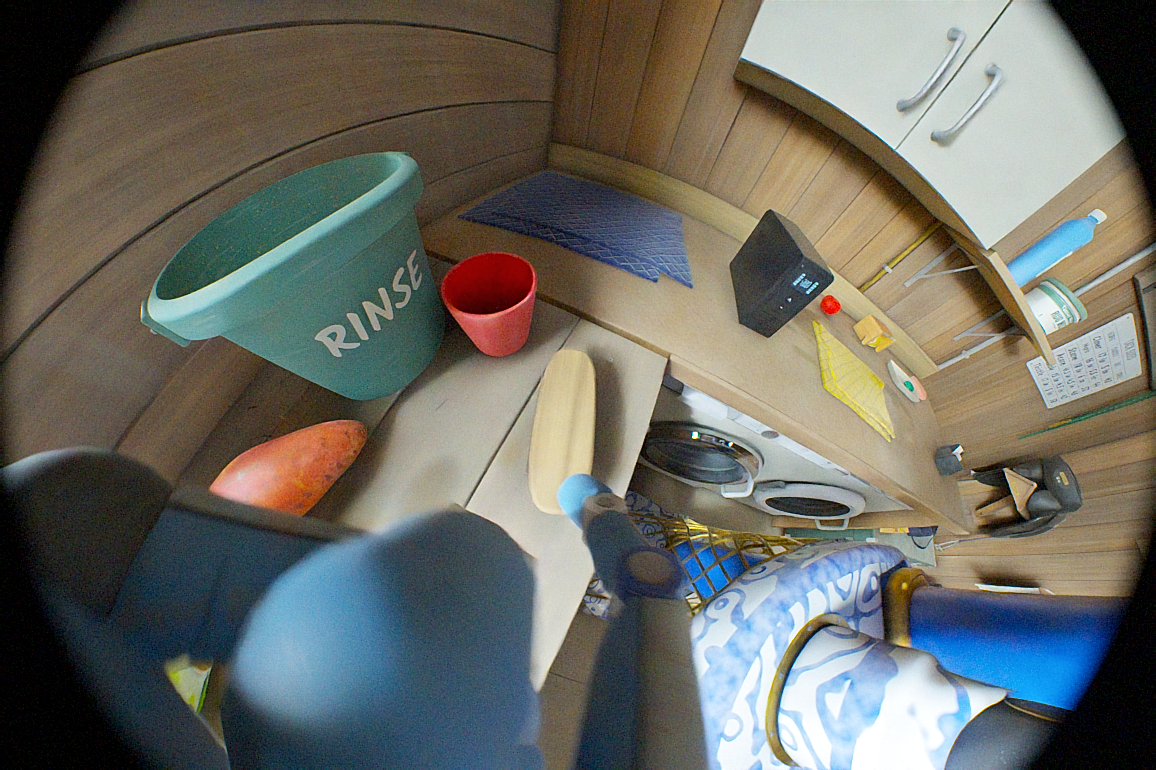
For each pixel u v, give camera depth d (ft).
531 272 0.794
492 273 0.877
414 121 0.877
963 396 1.492
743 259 1.445
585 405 0.738
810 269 0.859
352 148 0.696
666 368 1.163
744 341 1.267
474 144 1.342
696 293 1.408
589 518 0.234
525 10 0.822
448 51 0.726
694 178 1.883
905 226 1.094
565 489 0.298
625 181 2.147
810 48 0.493
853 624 0.401
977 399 1.353
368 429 0.708
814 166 1.265
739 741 0.247
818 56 0.502
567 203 1.711
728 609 0.548
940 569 1.797
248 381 0.632
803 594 0.480
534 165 2.114
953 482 1.028
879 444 1.075
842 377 1.275
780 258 1.005
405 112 0.800
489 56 0.928
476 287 0.882
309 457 0.459
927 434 1.276
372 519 0.570
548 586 0.584
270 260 0.225
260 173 0.415
